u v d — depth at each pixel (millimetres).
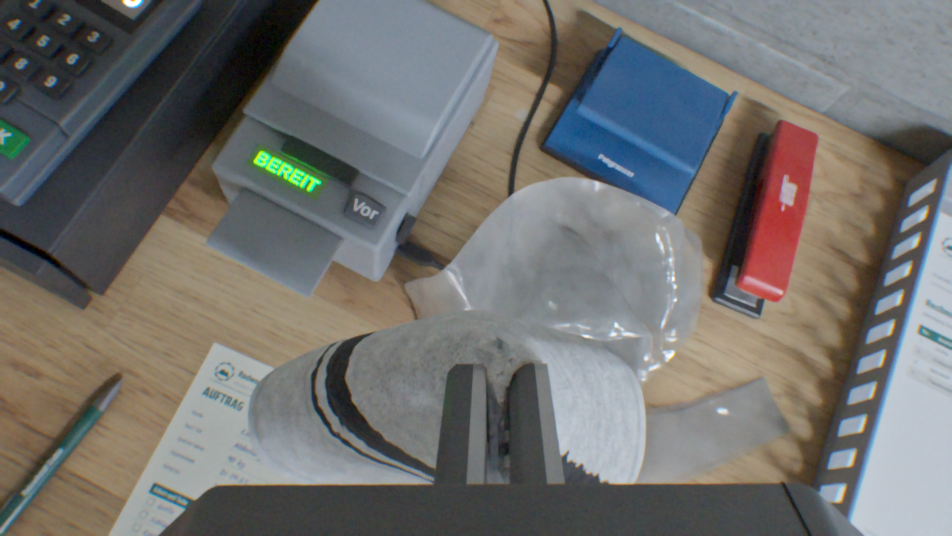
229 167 505
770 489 121
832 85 640
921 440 577
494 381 176
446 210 597
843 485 520
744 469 559
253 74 597
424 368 216
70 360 528
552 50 653
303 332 553
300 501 120
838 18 580
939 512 561
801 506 118
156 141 506
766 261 561
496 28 656
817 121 665
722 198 629
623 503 119
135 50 471
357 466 291
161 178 537
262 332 549
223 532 115
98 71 460
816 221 633
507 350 181
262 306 556
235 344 544
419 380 218
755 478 558
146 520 501
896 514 556
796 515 116
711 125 583
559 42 659
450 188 603
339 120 519
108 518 499
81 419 508
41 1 466
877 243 633
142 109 487
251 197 508
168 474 511
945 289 621
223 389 533
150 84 493
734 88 666
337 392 264
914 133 644
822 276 617
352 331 557
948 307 616
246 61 574
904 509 558
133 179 501
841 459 566
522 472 144
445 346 211
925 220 585
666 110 578
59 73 456
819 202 639
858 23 575
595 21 671
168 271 556
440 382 208
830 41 601
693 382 576
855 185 649
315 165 506
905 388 589
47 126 445
